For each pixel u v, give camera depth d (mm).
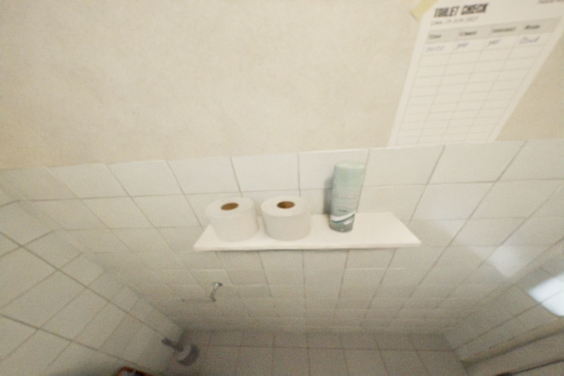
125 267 736
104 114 372
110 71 325
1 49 311
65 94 351
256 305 924
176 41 296
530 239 551
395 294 799
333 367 998
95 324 707
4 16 285
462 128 363
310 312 956
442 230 540
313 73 317
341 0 262
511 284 717
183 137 396
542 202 464
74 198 512
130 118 375
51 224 585
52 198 515
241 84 331
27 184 486
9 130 400
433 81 317
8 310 501
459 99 332
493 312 799
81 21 285
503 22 269
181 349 1006
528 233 535
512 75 308
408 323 1004
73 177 467
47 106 366
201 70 320
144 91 343
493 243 568
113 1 270
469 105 338
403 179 437
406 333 1105
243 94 341
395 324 1020
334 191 380
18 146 423
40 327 561
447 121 356
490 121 353
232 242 429
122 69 323
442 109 343
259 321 1065
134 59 313
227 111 360
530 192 447
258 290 821
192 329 1200
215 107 356
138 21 283
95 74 329
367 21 274
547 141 370
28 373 529
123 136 399
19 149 428
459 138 376
